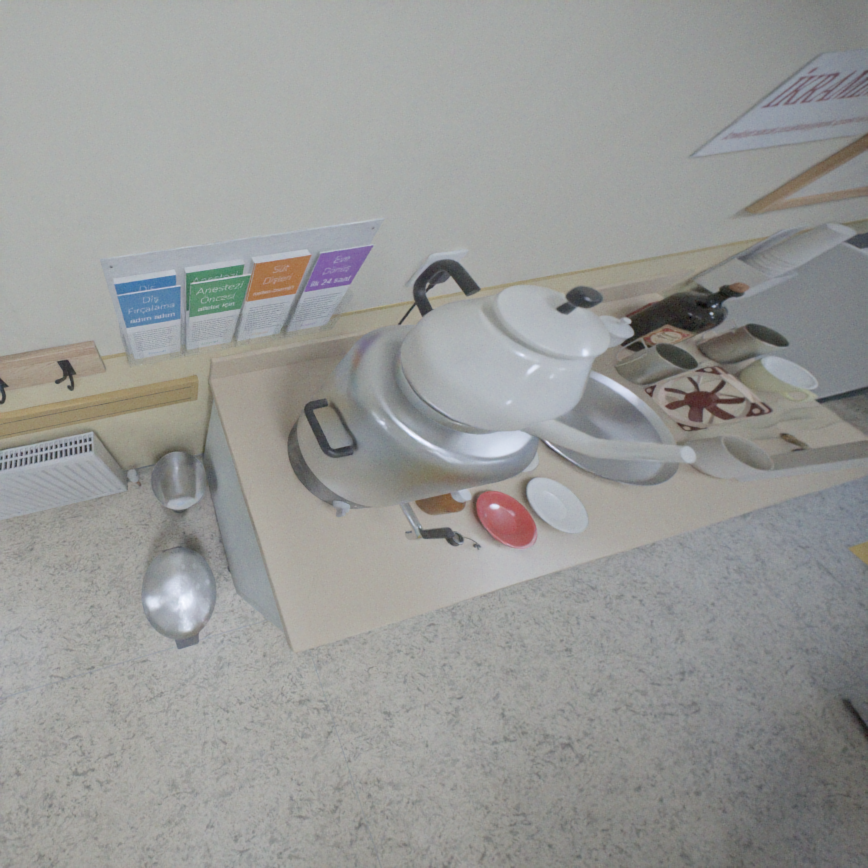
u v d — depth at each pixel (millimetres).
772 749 1042
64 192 360
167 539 1384
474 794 993
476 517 638
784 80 445
